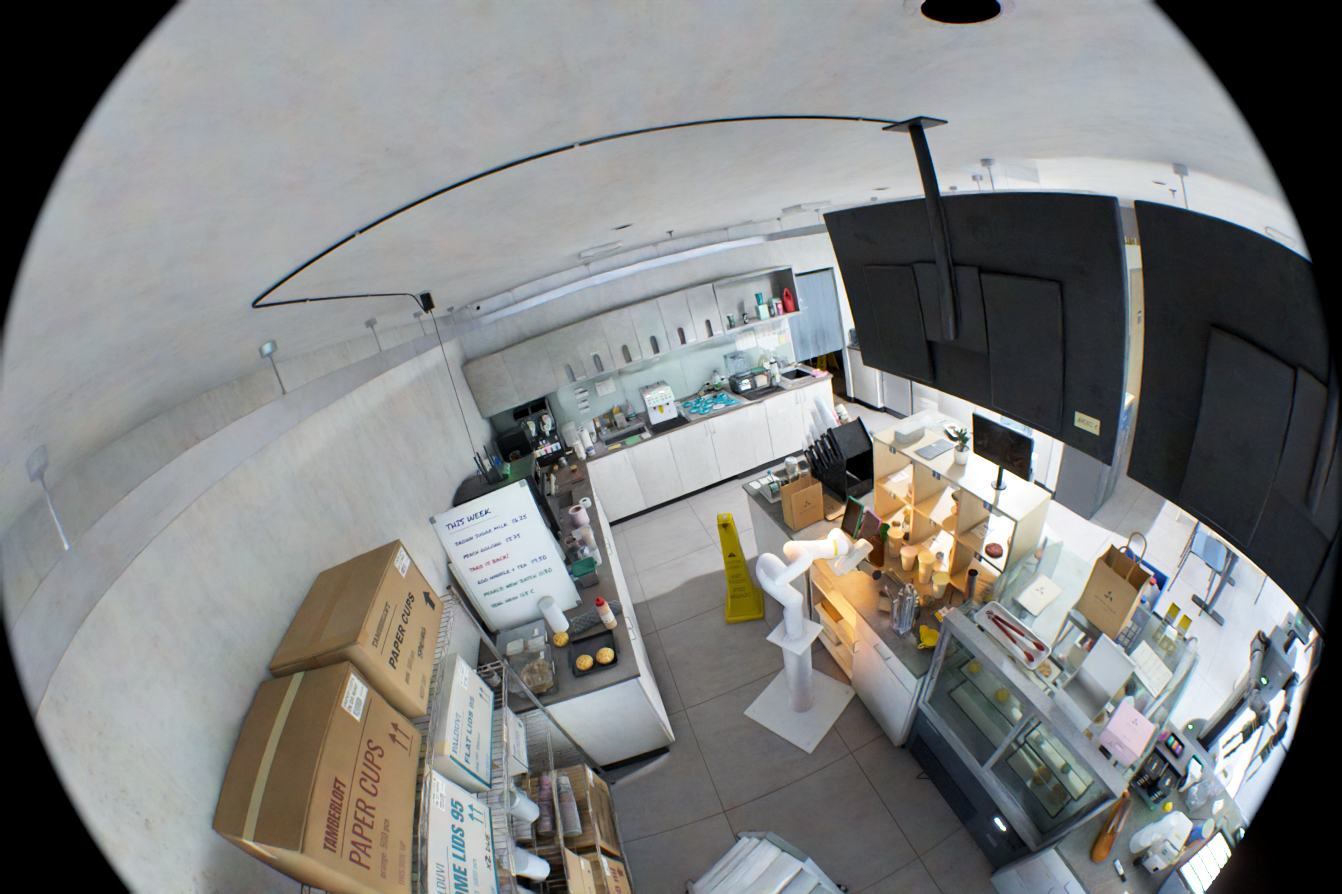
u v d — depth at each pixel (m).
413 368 2.800
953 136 0.726
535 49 0.243
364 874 0.394
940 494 1.986
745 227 4.680
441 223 0.730
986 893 0.898
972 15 0.157
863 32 0.262
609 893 1.229
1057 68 0.191
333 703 0.618
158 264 0.163
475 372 4.210
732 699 2.605
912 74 0.368
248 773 0.424
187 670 0.465
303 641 0.826
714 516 4.557
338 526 1.426
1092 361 0.532
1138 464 0.483
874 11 0.209
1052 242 0.497
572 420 5.132
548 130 0.465
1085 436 0.618
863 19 0.231
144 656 0.336
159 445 0.549
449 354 3.853
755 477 5.019
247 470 0.946
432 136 0.341
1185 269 0.227
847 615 2.218
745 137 0.743
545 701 1.902
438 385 3.287
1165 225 0.227
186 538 0.609
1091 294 0.467
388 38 0.138
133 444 0.443
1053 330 0.588
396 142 0.311
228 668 0.615
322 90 0.151
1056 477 2.920
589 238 2.067
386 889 0.411
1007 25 0.150
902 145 0.889
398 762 0.714
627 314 4.393
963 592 1.725
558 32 0.224
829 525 2.520
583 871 1.259
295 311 0.737
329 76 0.140
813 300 5.333
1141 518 2.257
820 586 2.477
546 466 4.495
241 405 0.958
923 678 1.502
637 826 1.930
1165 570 1.720
